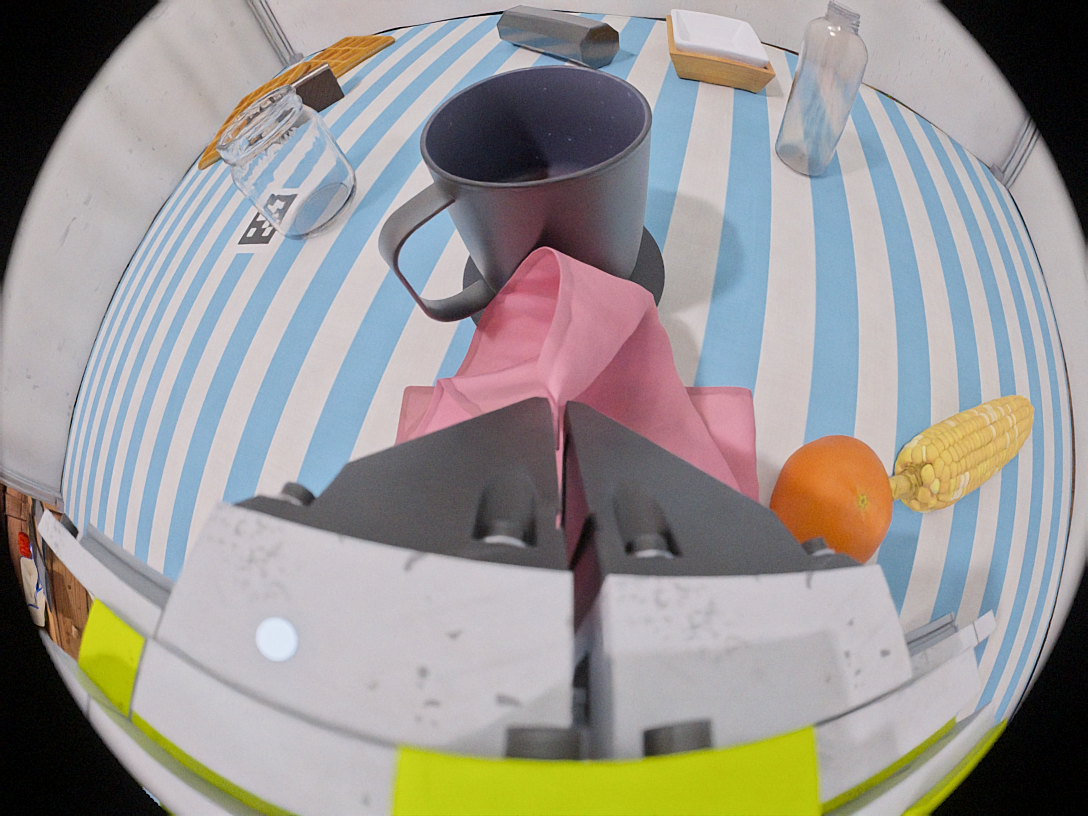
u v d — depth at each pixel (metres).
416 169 0.287
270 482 0.223
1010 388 0.172
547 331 0.200
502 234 0.138
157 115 0.290
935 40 0.142
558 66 0.136
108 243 0.314
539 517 0.053
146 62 0.186
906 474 0.152
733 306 0.220
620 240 0.153
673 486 0.067
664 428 0.185
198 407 0.251
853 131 0.261
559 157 0.189
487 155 0.174
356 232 0.274
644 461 0.075
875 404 0.191
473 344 0.214
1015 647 0.102
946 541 0.158
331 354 0.243
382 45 0.397
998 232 0.211
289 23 0.389
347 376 0.236
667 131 0.270
